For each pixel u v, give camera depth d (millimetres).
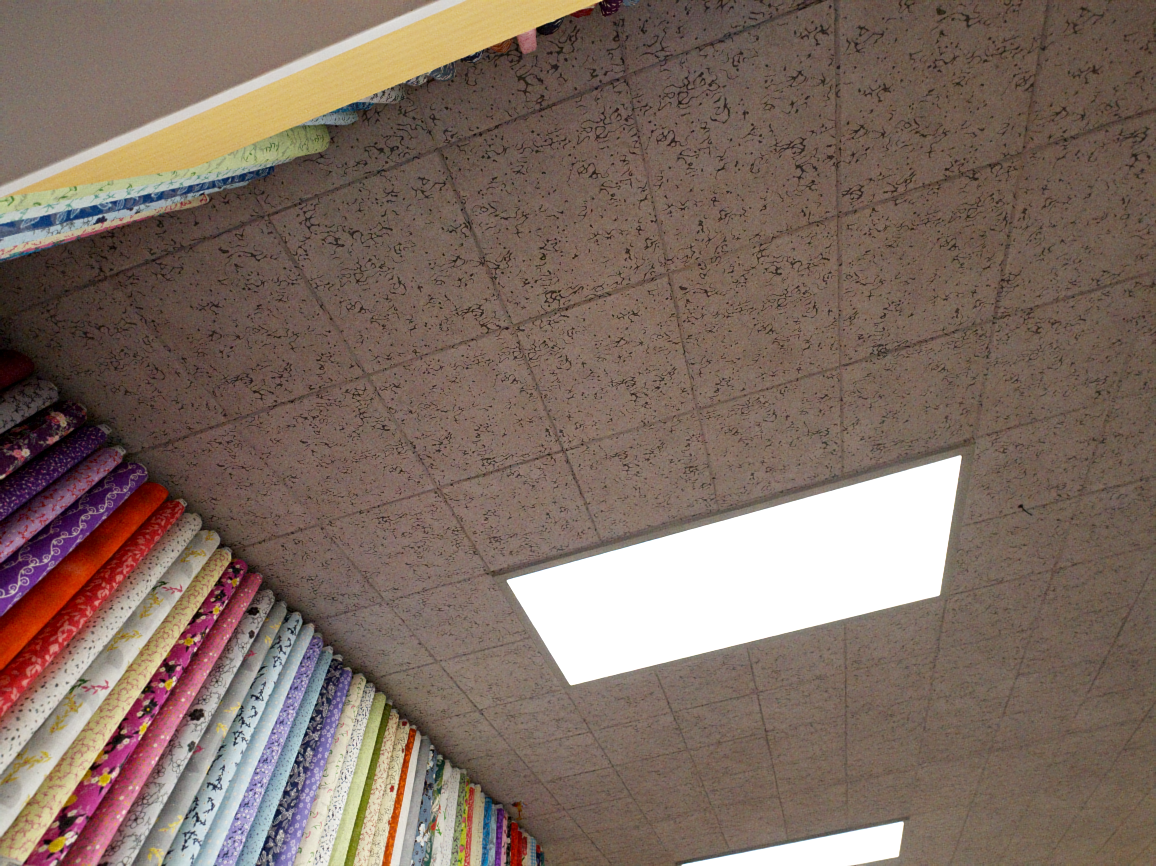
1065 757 2161
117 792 793
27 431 816
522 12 299
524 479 1103
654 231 830
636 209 809
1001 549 1349
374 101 585
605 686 1594
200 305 846
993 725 1939
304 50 196
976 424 1108
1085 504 1273
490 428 1024
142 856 802
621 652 1481
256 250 804
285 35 193
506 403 994
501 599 1322
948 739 1982
